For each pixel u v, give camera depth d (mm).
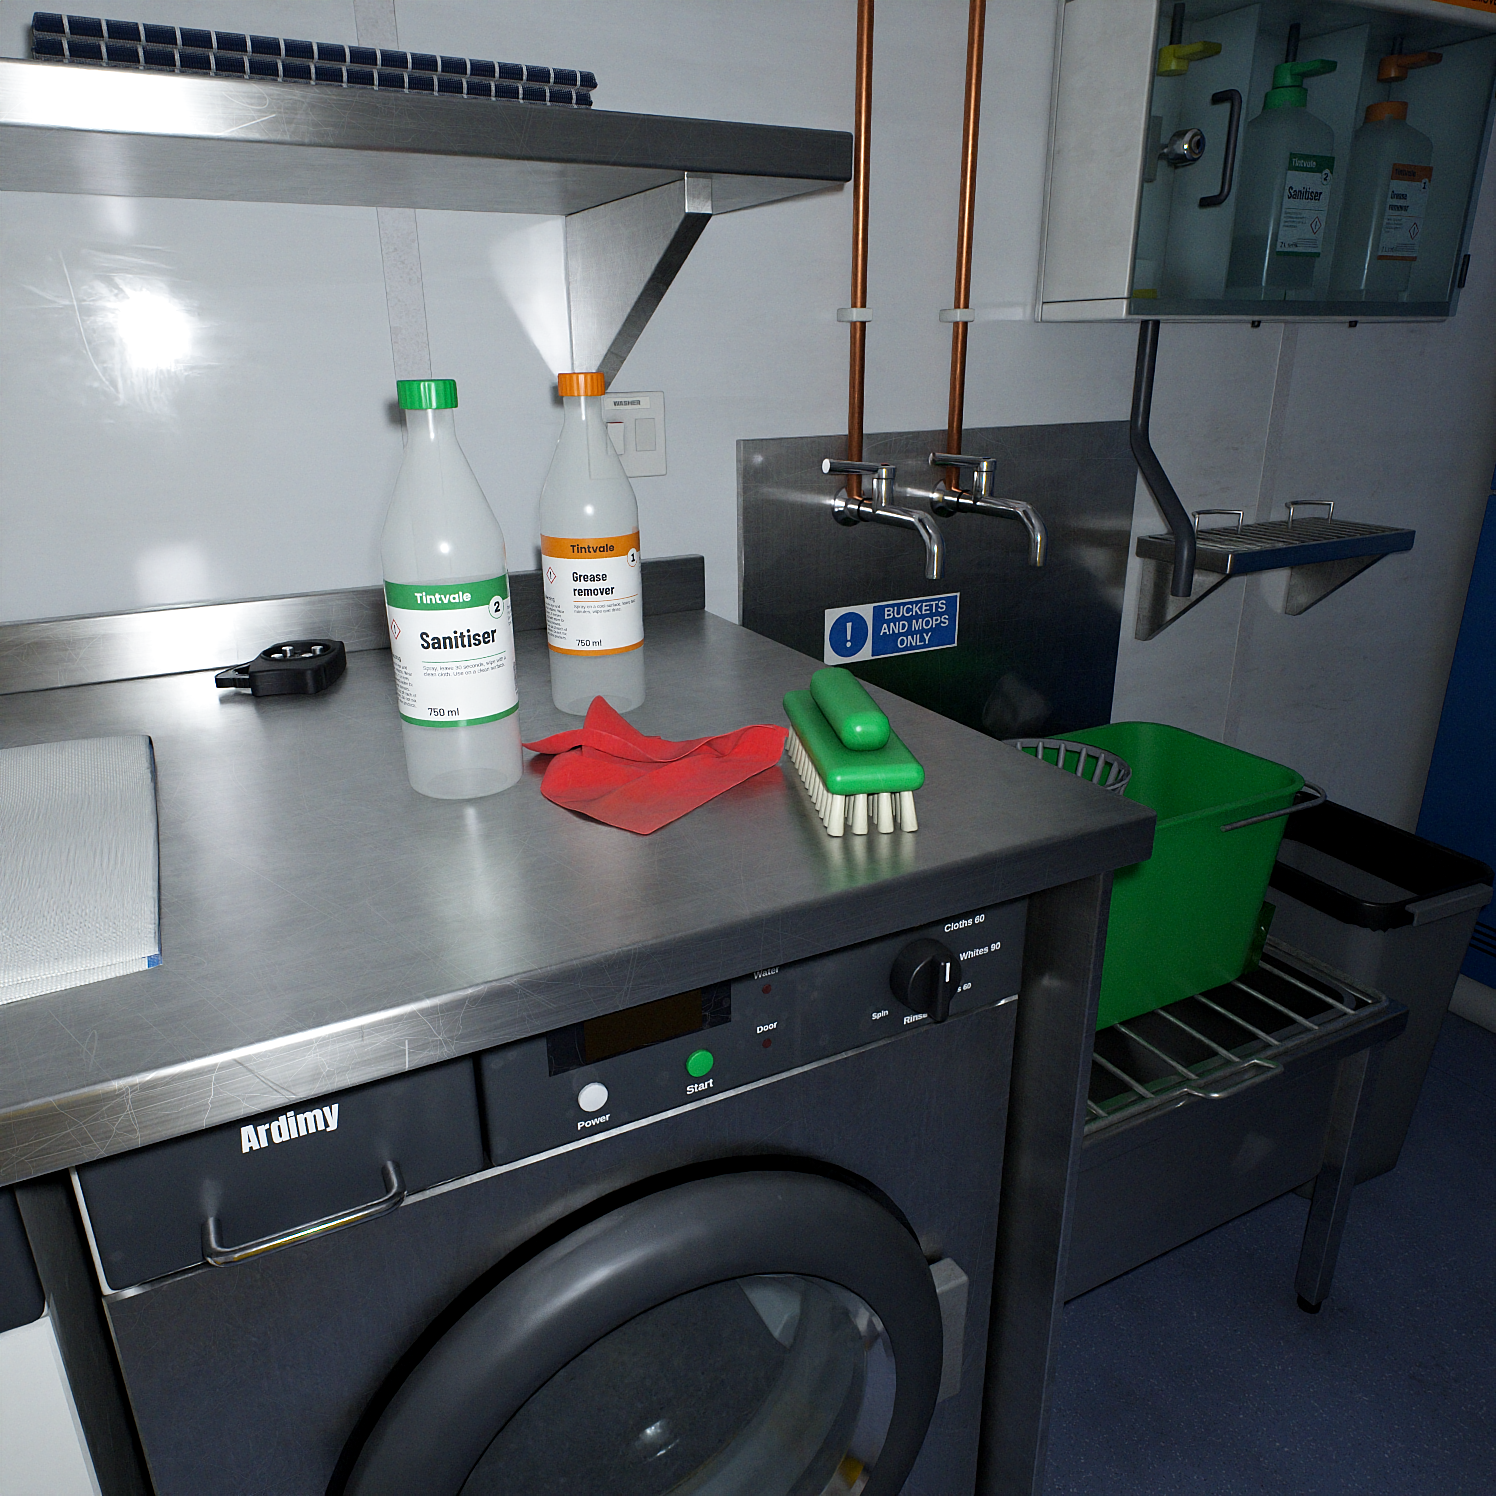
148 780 739
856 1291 768
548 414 1119
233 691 957
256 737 842
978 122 1203
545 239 1067
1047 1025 810
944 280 1282
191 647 1009
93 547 971
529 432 1115
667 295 1138
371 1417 669
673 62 1072
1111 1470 1231
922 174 1229
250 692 954
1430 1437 1265
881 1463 841
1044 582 1471
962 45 1205
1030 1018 827
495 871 621
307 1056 480
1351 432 1687
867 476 1295
